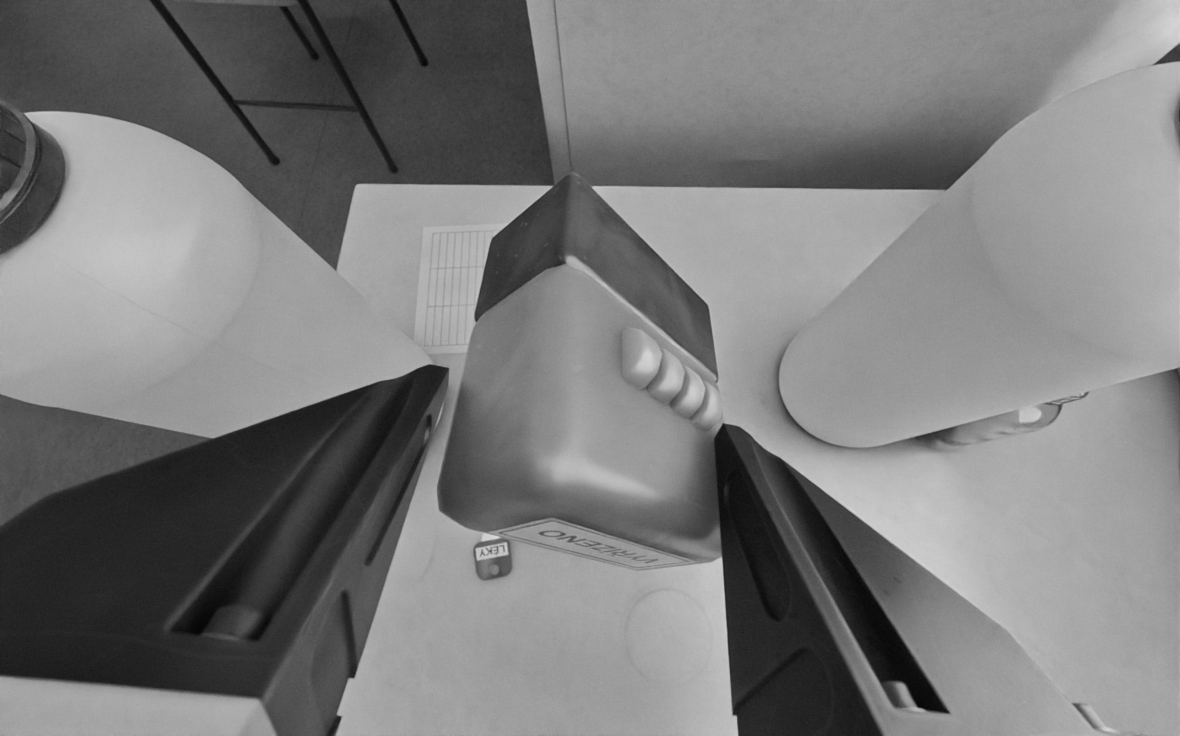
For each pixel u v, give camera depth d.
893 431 0.226
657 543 0.085
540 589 0.271
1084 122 0.116
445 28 1.607
